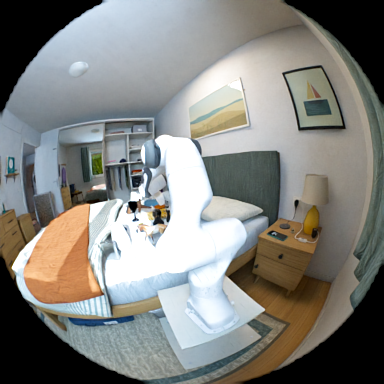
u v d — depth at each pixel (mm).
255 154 1132
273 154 979
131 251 700
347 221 471
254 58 856
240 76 1094
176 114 2396
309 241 588
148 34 658
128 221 1172
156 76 1581
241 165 1284
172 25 580
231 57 1077
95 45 505
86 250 488
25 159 2139
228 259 318
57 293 180
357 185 397
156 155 402
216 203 1143
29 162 2384
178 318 325
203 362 197
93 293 302
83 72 811
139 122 2943
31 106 596
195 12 398
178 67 1424
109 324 402
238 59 1016
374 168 71
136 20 386
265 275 767
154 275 530
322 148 644
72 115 1848
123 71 1233
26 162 2244
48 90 667
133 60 1062
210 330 254
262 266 797
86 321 297
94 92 1466
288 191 965
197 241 286
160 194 938
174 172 341
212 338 218
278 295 663
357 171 389
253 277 975
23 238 594
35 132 1342
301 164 831
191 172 334
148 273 529
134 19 362
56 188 2076
